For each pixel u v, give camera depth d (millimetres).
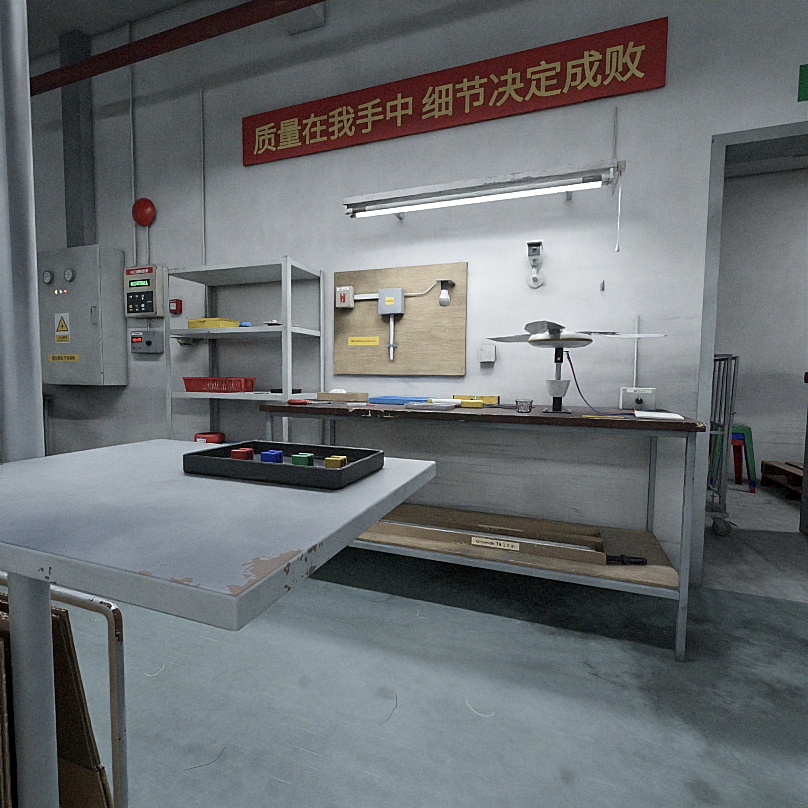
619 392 2157
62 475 351
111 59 2646
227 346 2977
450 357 2424
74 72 2763
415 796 1030
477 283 2368
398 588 2032
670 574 1633
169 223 3094
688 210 2016
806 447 2781
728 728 1240
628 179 2093
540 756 1142
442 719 1261
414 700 1334
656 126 2041
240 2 2790
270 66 2740
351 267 2623
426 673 1455
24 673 424
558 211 2208
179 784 1053
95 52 3250
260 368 2893
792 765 1124
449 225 2404
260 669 1466
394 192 2102
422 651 1571
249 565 190
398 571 2207
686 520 1496
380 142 2516
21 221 404
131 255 3237
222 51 2858
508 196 1979
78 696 508
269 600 183
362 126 2522
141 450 466
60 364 3270
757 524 2980
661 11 2009
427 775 1084
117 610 730
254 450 442
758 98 1904
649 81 2020
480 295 2366
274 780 1066
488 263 2342
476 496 2435
